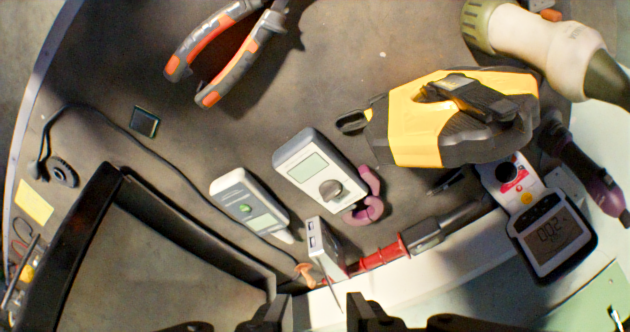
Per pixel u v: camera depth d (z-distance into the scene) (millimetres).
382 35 240
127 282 249
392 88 278
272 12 205
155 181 343
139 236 300
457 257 422
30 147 282
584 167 224
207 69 251
